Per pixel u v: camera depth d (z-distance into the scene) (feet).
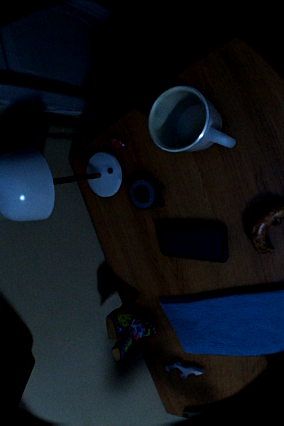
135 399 1.615
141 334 1.413
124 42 3.714
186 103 0.921
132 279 1.600
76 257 1.606
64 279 1.482
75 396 1.263
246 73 0.776
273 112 0.755
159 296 1.455
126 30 3.600
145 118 1.177
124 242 1.555
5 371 0.932
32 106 1.634
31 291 1.287
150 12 3.160
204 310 1.190
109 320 1.333
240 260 1.014
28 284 1.286
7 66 1.887
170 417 1.852
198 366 1.362
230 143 0.716
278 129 0.762
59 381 1.226
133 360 1.732
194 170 1.067
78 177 1.289
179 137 1.052
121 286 1.712
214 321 1.165
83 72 2.802
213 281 1.145
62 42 2.643
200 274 1.193
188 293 1.281
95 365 1.454
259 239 0.868
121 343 1.277
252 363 1.064
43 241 1.443
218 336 1.167
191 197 1.116
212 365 1.276
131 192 1.314
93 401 1.341
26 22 2.216
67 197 1.696
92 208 1.708
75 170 1.732
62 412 1.153
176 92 0.764
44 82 2.231
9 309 1.158
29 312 1.238
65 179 1.210
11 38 1.991
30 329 1.210
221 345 1.163
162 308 1.464
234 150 0.910
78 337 1.428
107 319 1.349
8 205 0.871
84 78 2.779
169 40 3.150
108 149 1.428
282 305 0.874
